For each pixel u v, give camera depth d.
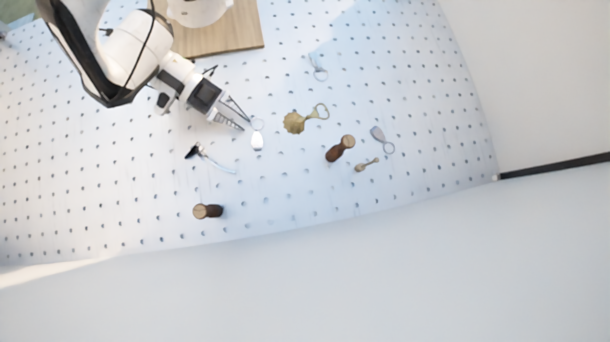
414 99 0.634
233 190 0.555
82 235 0.502
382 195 0.584
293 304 0.128
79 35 0.210
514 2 0.451
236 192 0.554
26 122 0.524
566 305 0.056
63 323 0.116
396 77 0.639
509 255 0.115
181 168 0.551
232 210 0.548
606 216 0.107
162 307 0.146
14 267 0.413
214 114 0.518
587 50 0.322
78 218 0.507
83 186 0.524
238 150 0.569
